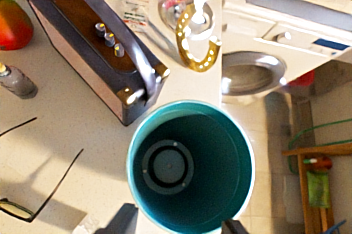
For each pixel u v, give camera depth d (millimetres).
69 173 375
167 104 279
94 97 424
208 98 489
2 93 385
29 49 419
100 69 276
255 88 1192
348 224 1231
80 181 375
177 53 503
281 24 732
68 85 418
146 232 378
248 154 293
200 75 501
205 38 537
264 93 1316
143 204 265
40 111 392
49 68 418
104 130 411
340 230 1270
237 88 1251
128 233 73
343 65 1400
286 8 716
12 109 381
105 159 396
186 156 434
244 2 681
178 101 284
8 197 343
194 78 495
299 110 1697
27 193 351
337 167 1342
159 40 501
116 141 410
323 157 1323
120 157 404
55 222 349
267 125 1580
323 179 1315
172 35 514
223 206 294
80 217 360
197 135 390
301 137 1626
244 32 750
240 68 1369
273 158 1512
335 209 1317
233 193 299
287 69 1019
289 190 1468
